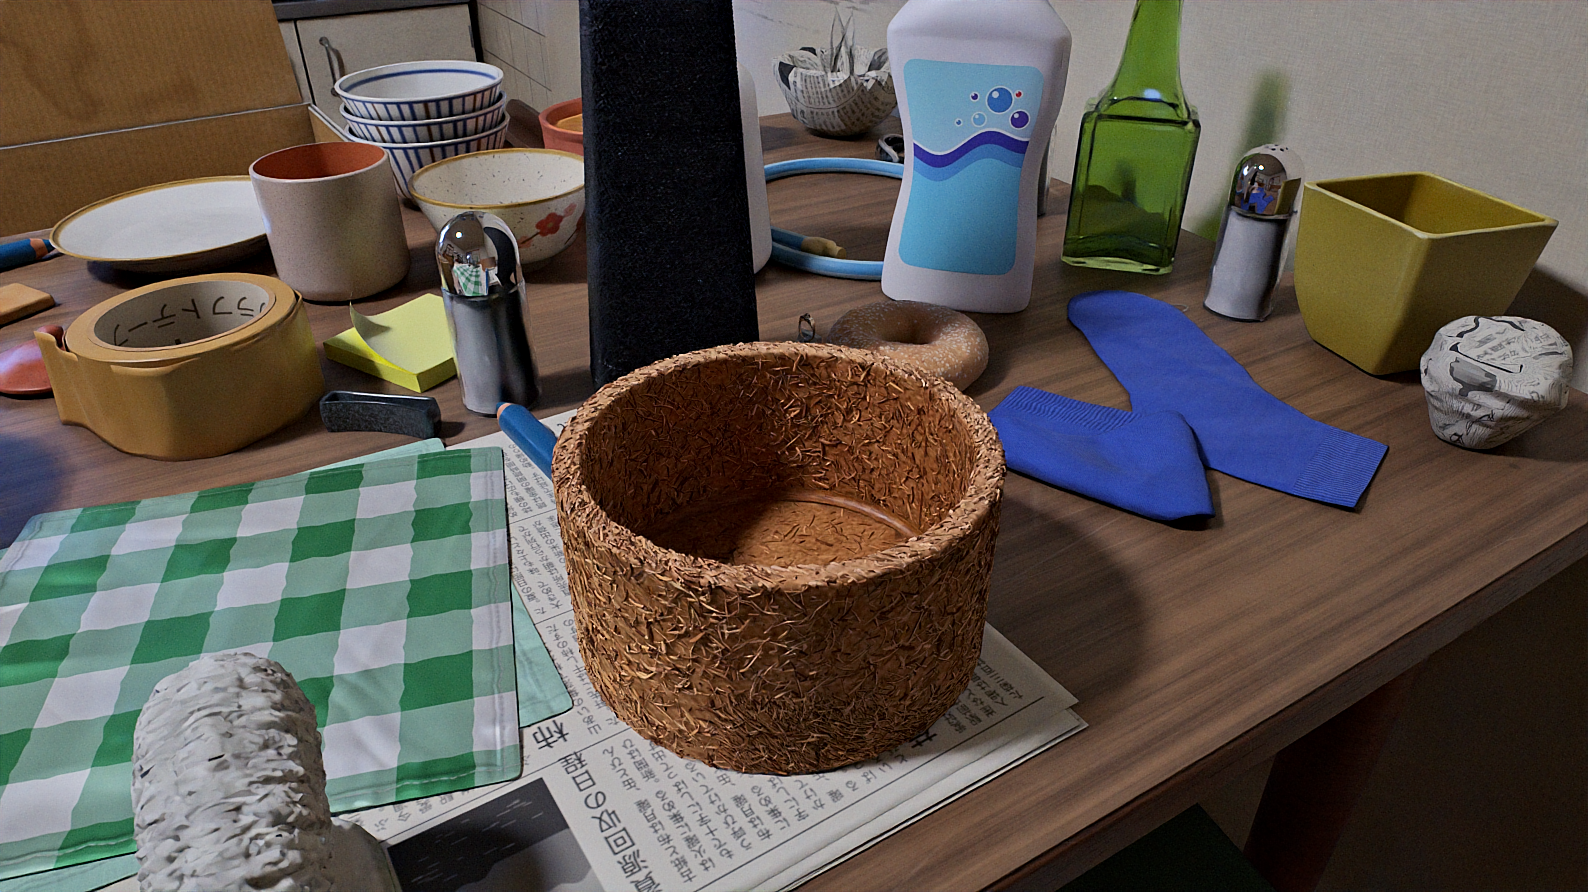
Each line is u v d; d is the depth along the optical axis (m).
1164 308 0.621
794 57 0.945
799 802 0.319
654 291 0.470
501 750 0.334
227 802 0.224
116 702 0.350
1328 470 0.474
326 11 2.090
